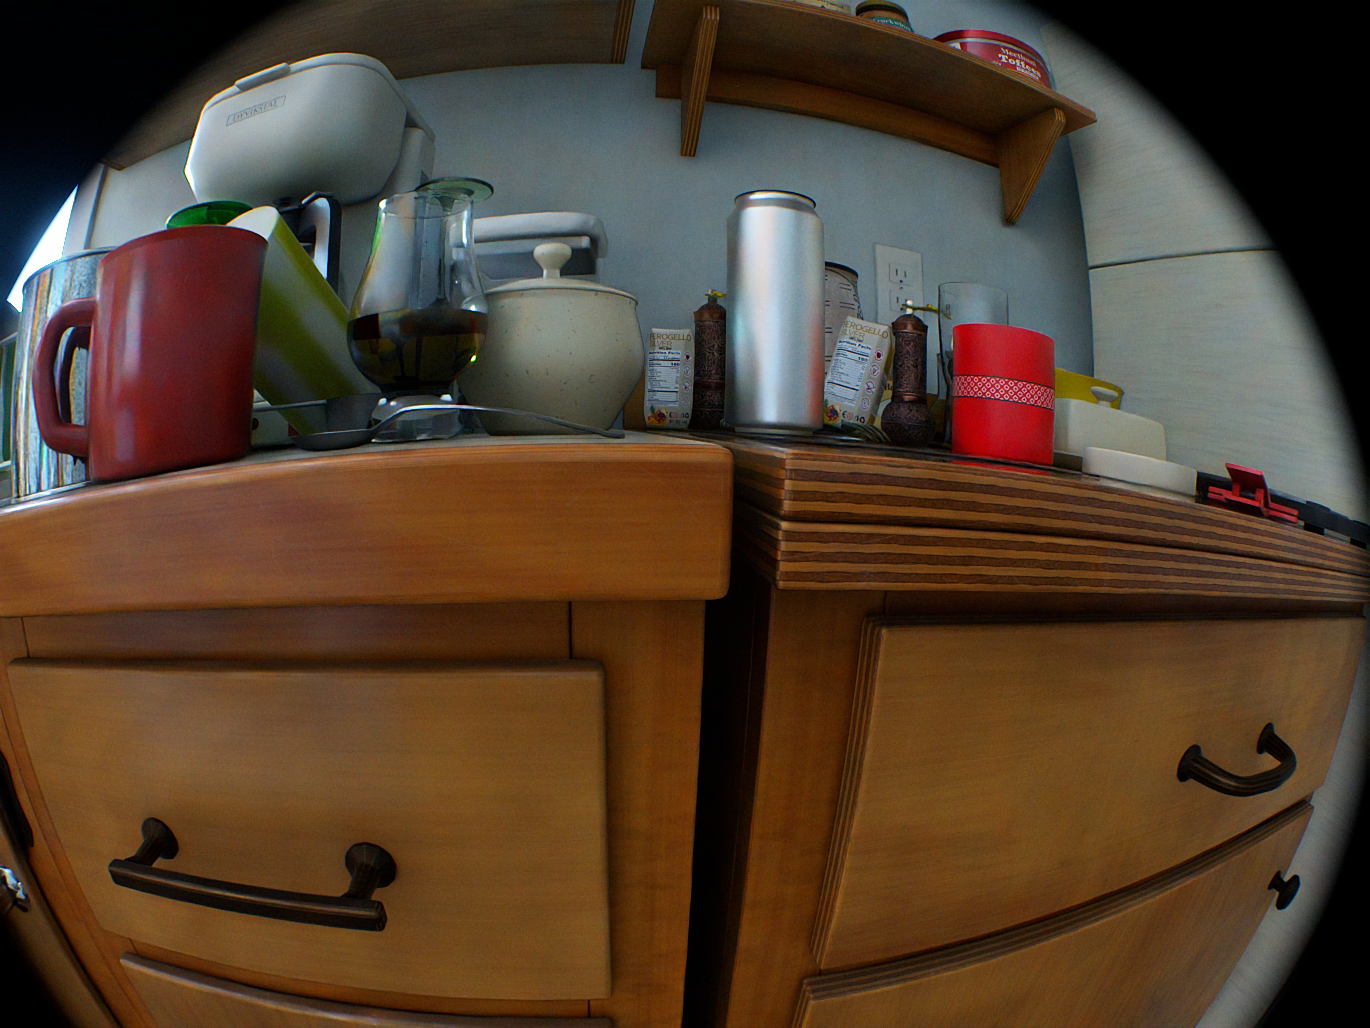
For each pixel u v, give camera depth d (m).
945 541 0.172
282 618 0.187
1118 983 0.306
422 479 0.150
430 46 0.505
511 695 0.190
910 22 0.601
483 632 0.196
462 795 0.198
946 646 0.211
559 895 0.212
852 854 0.231
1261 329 0.387
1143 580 0.185
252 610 0.184
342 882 0.203
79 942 0.216
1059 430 0.468
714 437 0.293
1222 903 0.311
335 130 0.333
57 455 0.194
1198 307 0.479
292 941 0.209
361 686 0.184
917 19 0.598
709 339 0.668
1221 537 0.186
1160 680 0.231
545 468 0.153
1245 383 0.436
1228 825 0.279
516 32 0.505
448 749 0.193
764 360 0.390
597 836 0.207
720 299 0.727
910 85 0.572
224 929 0.205
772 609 0.220
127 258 0.149
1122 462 0.339
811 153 0.675
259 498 0.145
